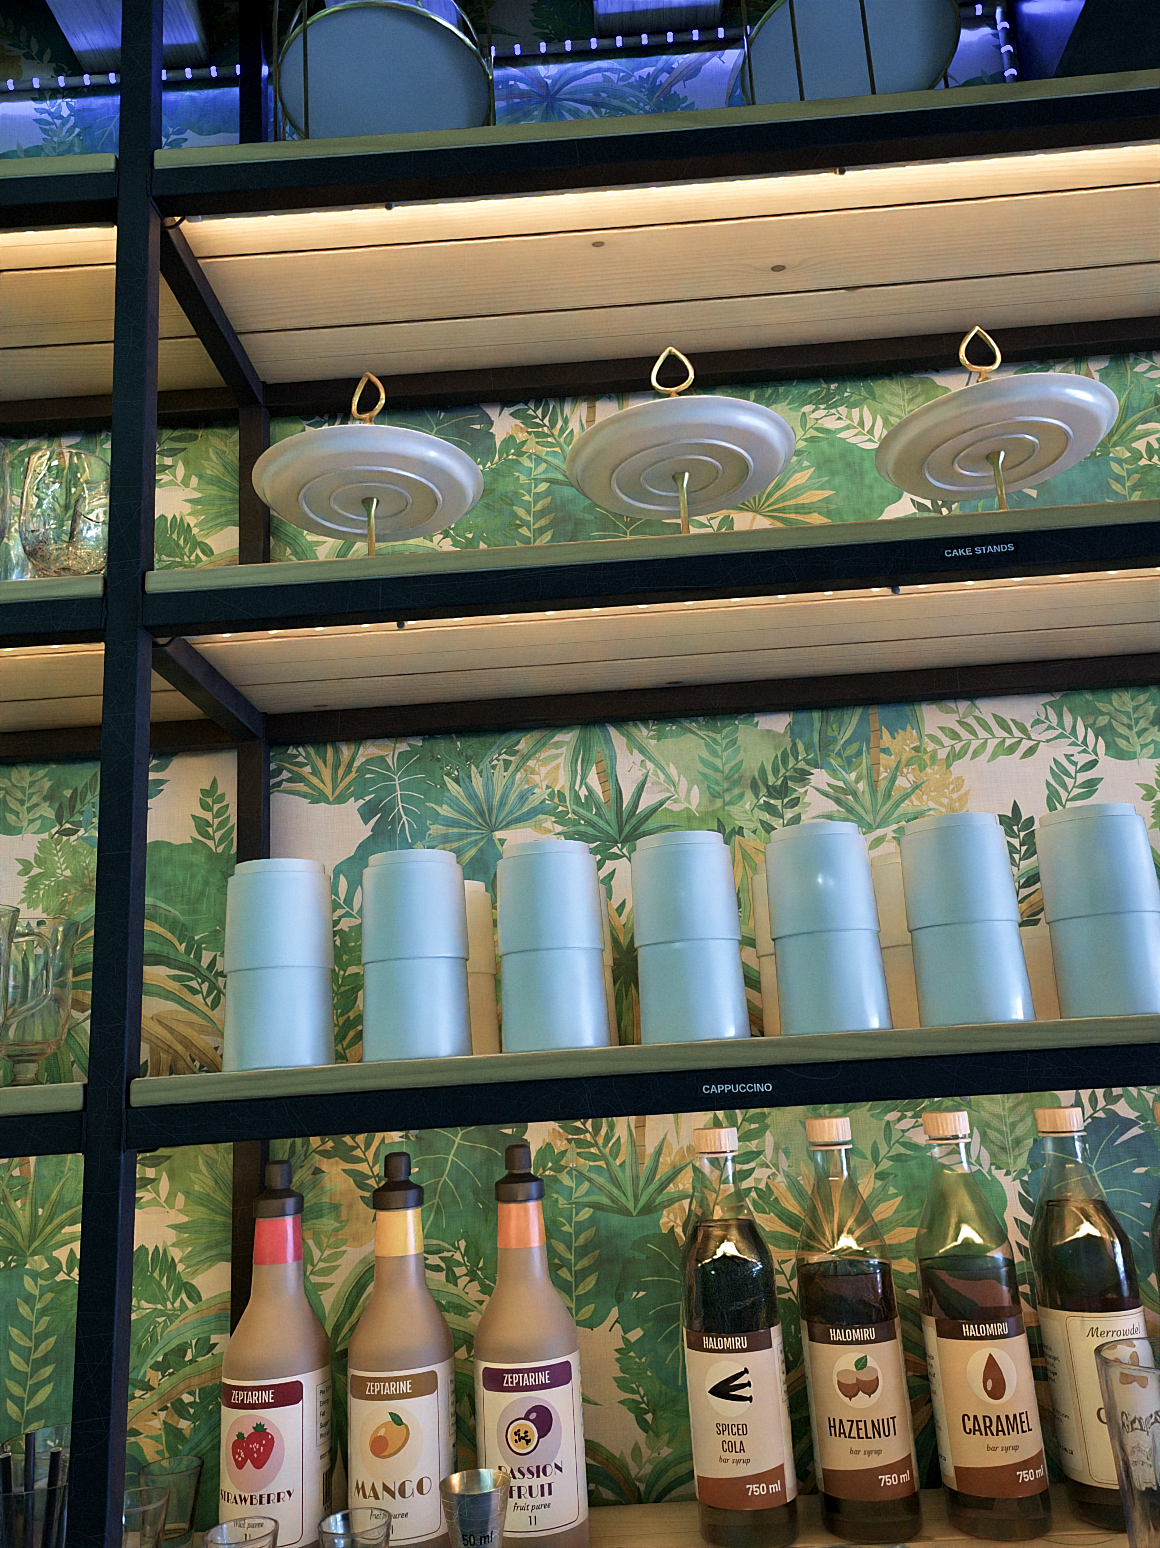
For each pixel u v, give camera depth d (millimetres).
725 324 1162
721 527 1196
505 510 1208
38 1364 1032
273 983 793
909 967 924
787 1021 796
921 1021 806
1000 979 778
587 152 916
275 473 1003
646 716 1123
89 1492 706
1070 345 1192
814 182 984
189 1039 1093
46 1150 753
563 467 1218
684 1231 1039
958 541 831
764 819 1124
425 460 994
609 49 1337
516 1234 927
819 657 1067
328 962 821
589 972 798
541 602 836
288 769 1151
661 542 838
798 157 921
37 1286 1047
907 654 1074
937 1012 789
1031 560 826
